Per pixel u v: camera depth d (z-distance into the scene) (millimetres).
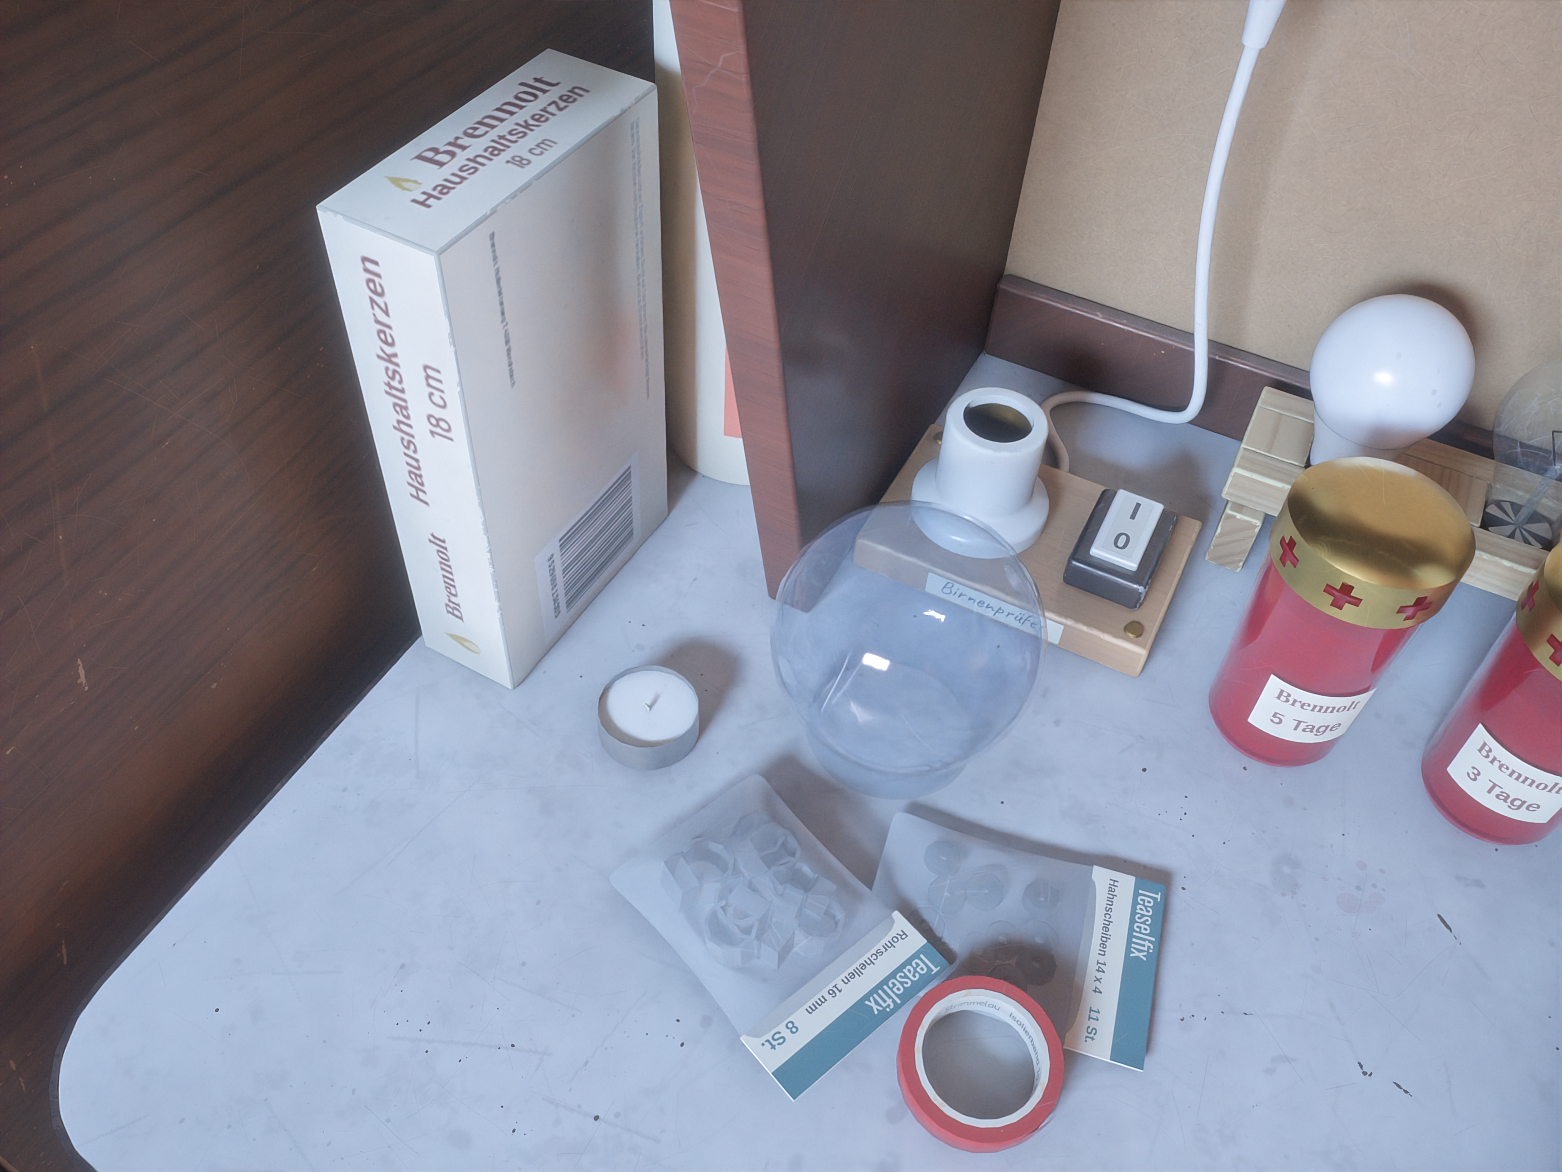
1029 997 424
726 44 301
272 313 435
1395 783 511
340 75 423
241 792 522
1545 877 486
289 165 417
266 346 439
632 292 476
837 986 433
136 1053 420
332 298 460
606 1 545
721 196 348
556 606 524
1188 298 611
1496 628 566
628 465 529
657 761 494
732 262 370
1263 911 472
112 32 342
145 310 387
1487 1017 449
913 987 434
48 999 463
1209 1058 435
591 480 505
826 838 483
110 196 361
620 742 488
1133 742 518
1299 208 558
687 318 545
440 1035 429
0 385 352
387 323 399
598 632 542
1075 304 631
